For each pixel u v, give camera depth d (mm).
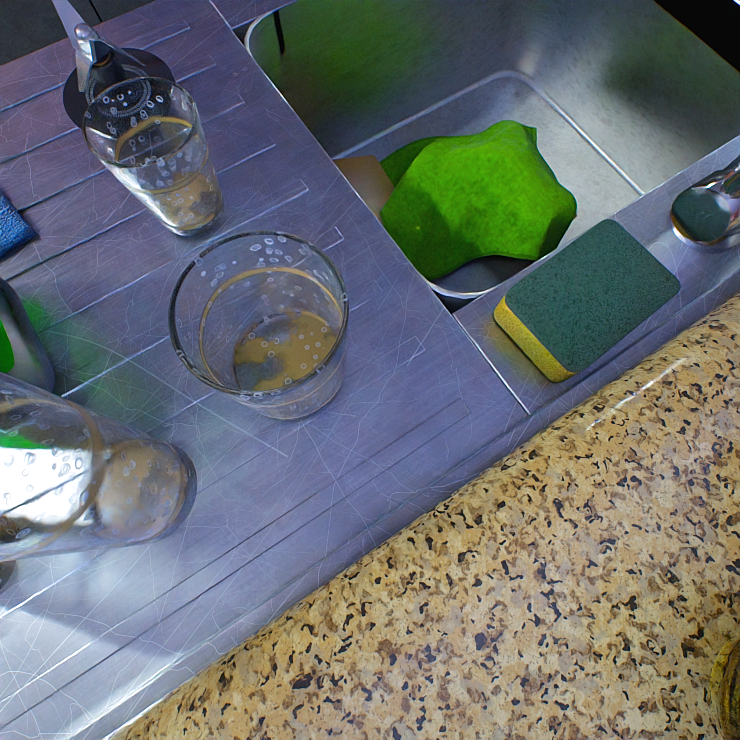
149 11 373
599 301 257
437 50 519
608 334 251
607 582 187
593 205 552
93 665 227
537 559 190
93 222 307
